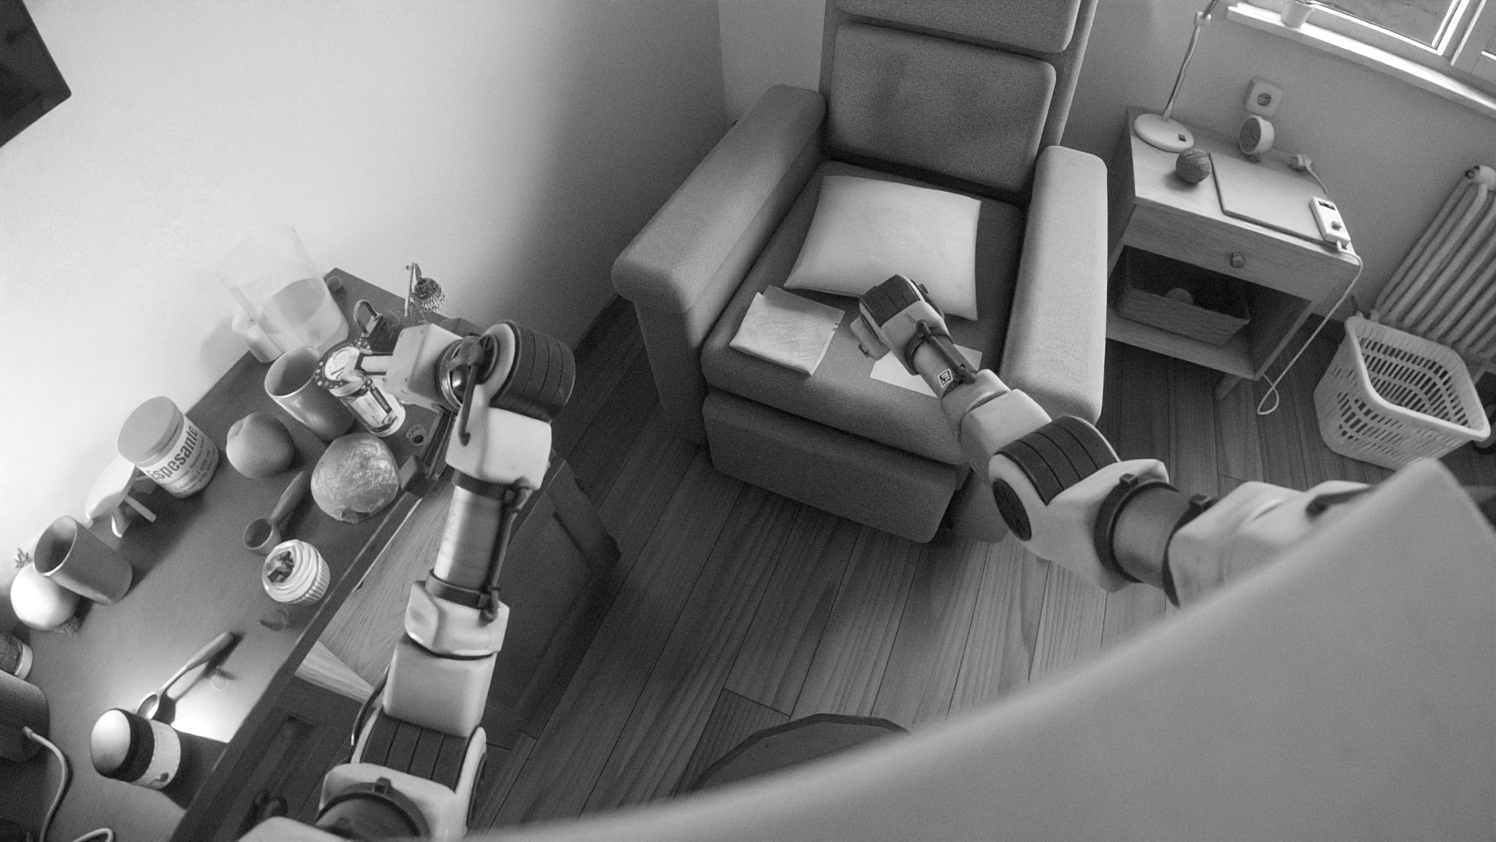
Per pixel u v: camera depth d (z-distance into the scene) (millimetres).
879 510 1162
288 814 459
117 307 532
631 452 1464
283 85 692
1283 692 80
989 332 1137
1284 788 69
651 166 1741
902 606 1217
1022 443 465
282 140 715
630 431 1506
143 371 577
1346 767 69
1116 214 1439
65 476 478
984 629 1178
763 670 1122
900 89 1333
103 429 528
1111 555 351
